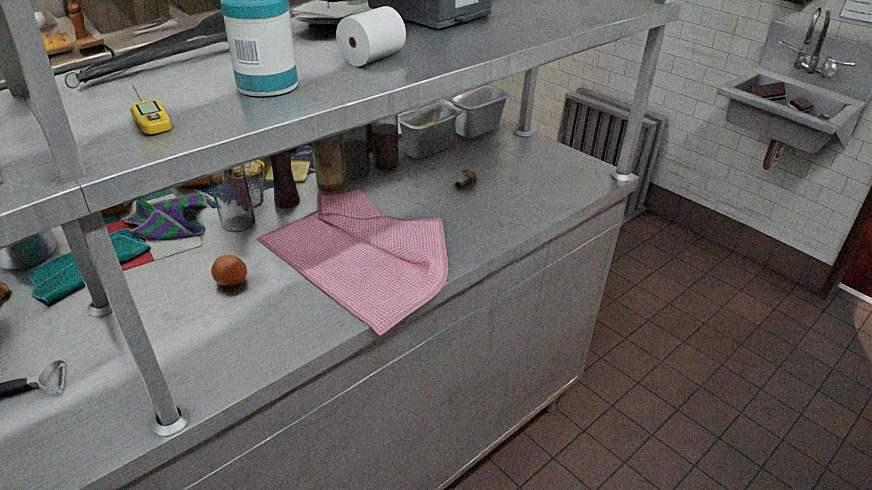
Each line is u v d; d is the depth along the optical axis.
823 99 2.076
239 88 0.778
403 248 1.165
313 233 1.237
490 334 1.353
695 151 2.682
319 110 0.741
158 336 0.992
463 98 1.625
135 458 0.800
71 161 0.585
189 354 0.960
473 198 1.363
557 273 1.435
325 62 0.886
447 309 1.175
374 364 1.096
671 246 2.757
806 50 2.077
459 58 0.905
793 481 1.753
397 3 1.059
